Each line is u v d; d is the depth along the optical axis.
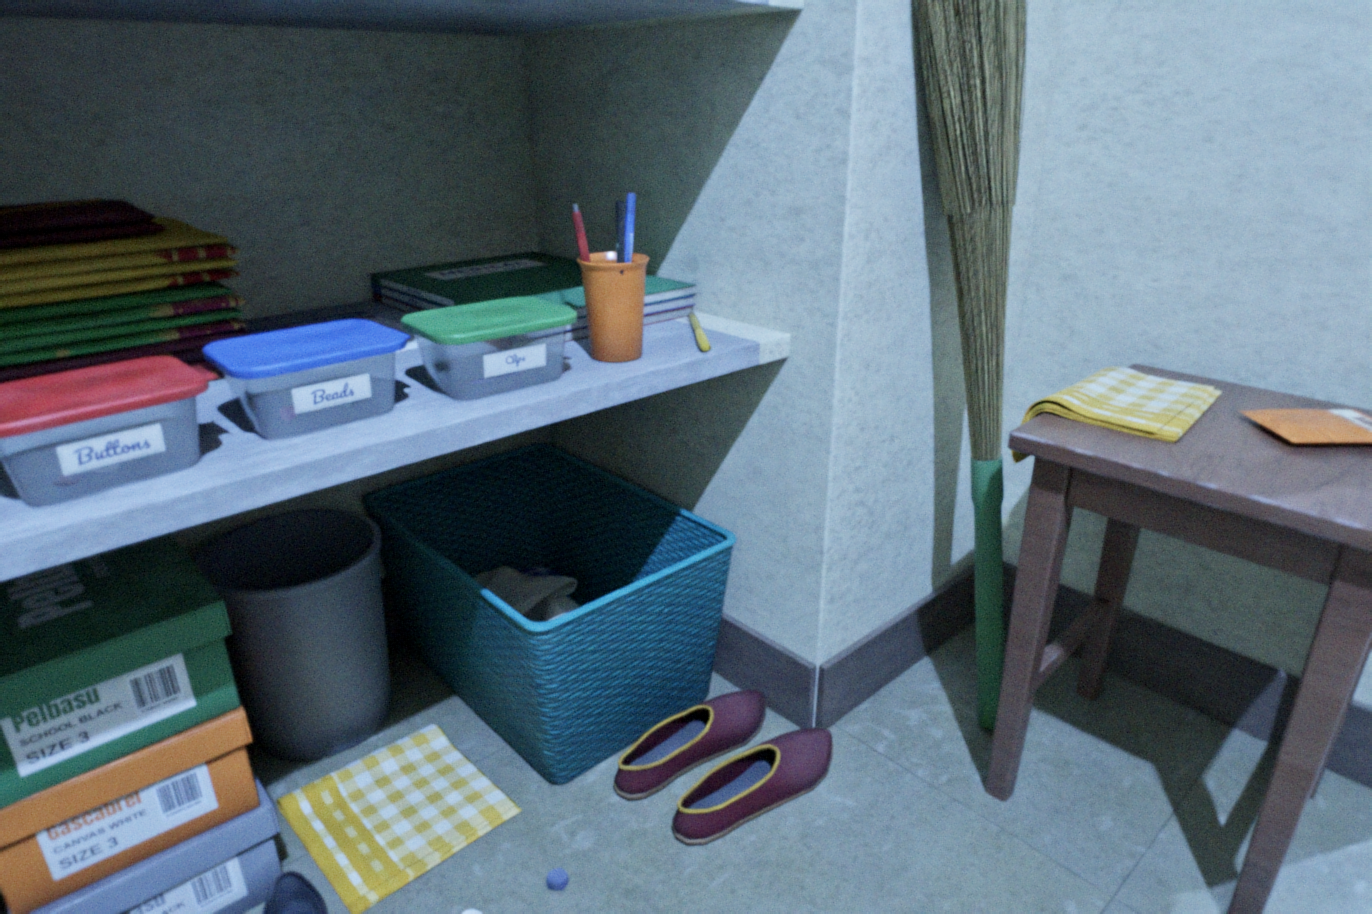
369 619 1.030
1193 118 0.951
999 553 1.011
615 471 1.270
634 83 1.024
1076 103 1.040
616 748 1.038
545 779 1.007
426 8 0.799
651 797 0.980
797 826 0.940
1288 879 0.866
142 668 0.707
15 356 0.684
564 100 1.132
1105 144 1.028
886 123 0.850
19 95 0.821
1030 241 1.122
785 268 0.924
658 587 0.980
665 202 1.038
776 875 0.879
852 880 0.873
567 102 1.128
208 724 0.756
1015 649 0.901
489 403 0.729
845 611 1.059
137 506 0.545
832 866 0.889
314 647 0.976
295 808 0.945
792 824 0.942
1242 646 1.059
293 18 0.870
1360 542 0.632
